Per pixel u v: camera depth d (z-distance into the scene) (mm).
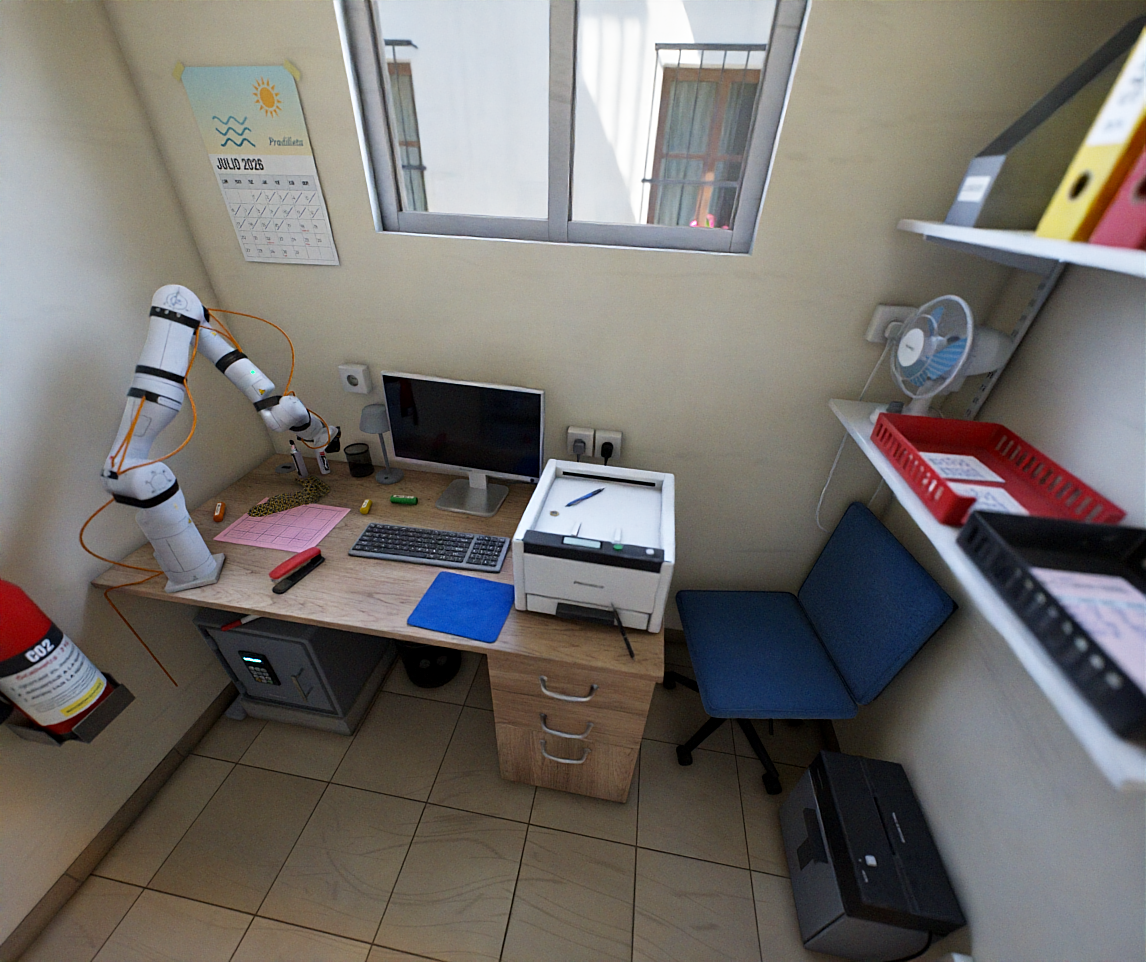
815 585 1509
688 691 1800
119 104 1117
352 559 1281
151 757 1409
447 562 1267
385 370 1480
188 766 1507
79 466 1129
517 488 1607
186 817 1389
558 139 1101
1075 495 857
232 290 1410
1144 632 597
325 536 1357
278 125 1136
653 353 1311
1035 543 735
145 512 1033
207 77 1104
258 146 1170
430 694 1748
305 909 1227
